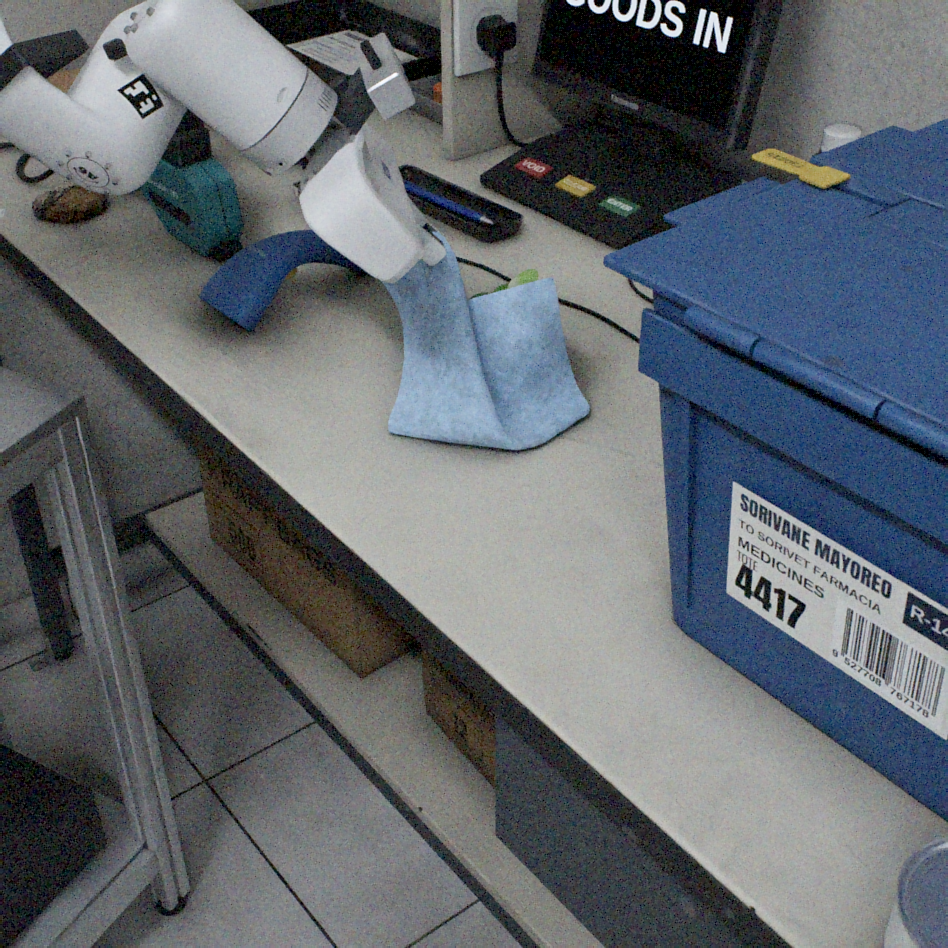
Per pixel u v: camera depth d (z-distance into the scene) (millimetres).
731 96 1242
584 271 1250
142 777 1552
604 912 827
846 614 689
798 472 674
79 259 1280
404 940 1683
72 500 1311
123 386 2063
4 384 1293
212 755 1942
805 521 687
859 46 1257
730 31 1227
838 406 626
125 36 898
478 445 1000
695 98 1274
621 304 1196
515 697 796
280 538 1802
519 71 1470
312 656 1807
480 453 1003
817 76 1310
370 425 1036
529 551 906
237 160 1480
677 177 1346
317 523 939
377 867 1776
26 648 2133
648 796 729
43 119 856
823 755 753
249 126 881
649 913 780
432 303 1009
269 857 1791
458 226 1315
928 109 1222
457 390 988
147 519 2066
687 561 786
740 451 704
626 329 1158
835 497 660
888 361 621
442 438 1002
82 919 1552
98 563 1367
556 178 1373
